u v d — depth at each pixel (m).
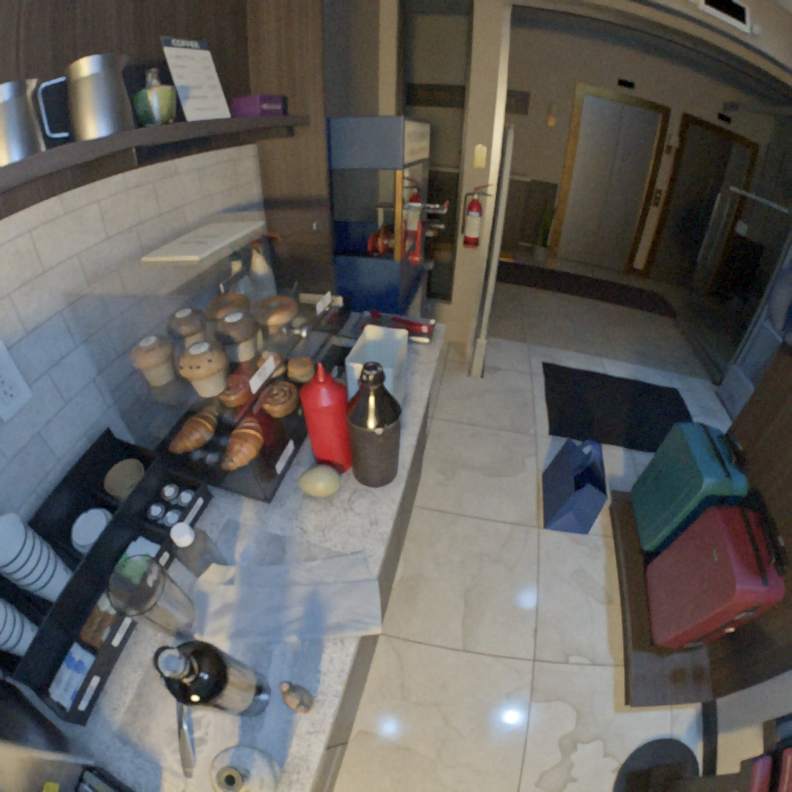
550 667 1.106
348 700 0.694
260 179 0.960
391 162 0.939
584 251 4.391
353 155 0.946
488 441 2.007
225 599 0.504
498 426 2.096
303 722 0.378
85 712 0.314
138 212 0.588
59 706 0.303
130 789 0.248
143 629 0.447
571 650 1.148
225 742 0.342
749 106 1.622
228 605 0.497
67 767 0.206
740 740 0.576
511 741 0.911
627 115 3.123
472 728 0.959
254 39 0.681
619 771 0.750
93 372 0.571
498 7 1.292
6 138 0.222
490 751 0.891
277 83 0.763
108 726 0.317
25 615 0.398
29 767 0.151
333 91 1.265
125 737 0.312
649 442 1.981
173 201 0.670
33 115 0.244
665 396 2.329
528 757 0.860
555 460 1.695
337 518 0.637
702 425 1.150
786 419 0.866
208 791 0.283
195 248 0.503
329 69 1.173
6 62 0.200
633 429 2.070
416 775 0.839
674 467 1.172
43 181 0.373
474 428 2.083
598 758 0.813
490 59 1.512
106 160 0.420
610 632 1.181
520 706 1.006
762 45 0.717
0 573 0.362
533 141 3.705
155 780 0.276
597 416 2.161
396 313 1.265
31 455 0.450
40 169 0.260
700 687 0.848
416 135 1.031
